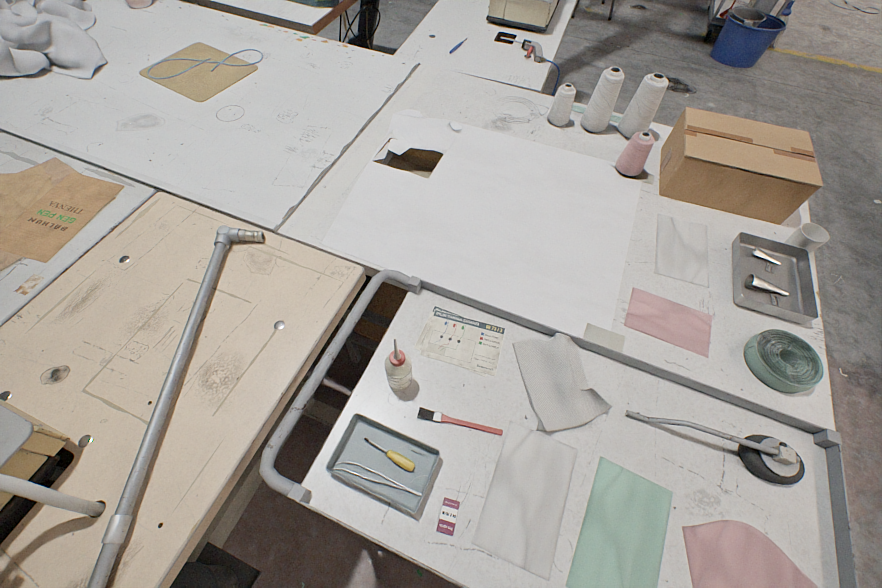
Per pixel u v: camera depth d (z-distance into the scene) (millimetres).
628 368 766
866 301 1840
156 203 981
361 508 627
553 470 664
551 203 1033
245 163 1086
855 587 567
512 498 639
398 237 957
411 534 610
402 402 719
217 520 1018
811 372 766
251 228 946
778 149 976
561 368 743
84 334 788
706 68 2916
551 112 1191
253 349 780
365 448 672
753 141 989
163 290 847
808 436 706
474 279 897
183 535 612
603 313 858
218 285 858
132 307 823
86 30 1444
